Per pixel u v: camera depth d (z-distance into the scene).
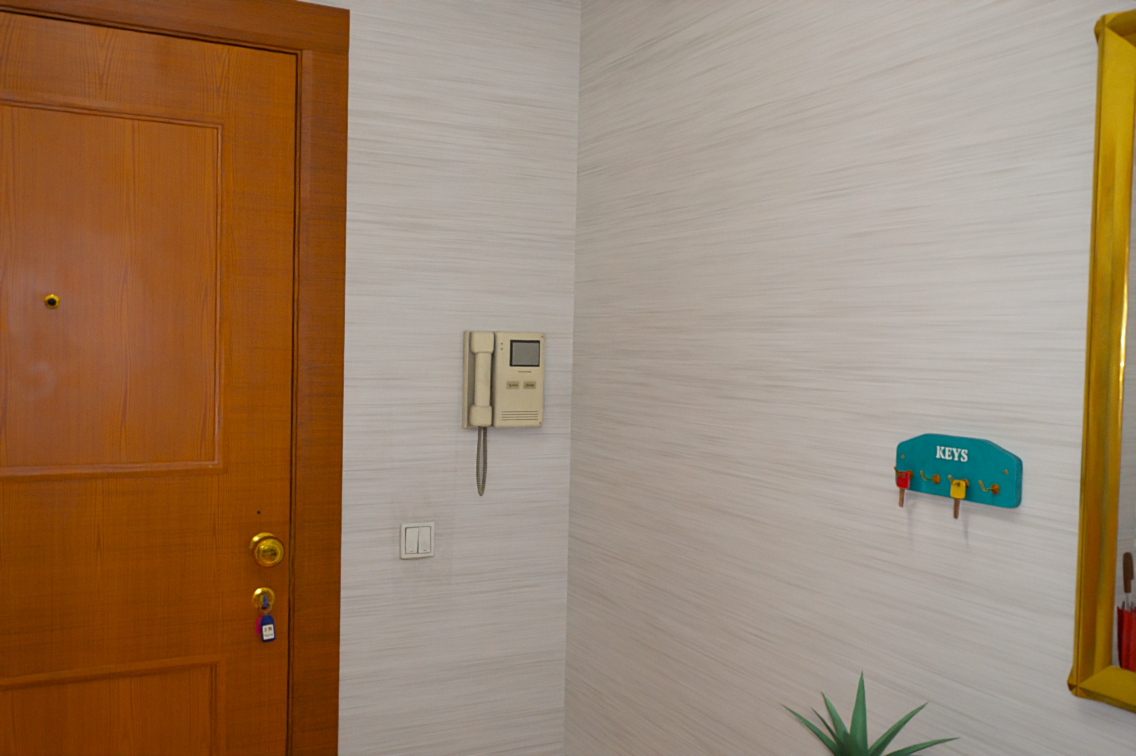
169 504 2.059
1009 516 1.334
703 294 1.962
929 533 1.455
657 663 2.105
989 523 1.362
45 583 1.964
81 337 1.981
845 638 1.608
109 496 2.008
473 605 2.365
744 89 1.849
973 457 1.369
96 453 2.002
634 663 2.187
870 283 1.562
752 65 1.828
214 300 2.089
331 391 2.179
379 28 2.209
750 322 1.830
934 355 1.448
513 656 2.417
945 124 1.433
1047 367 1.284
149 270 2.031
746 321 1.841
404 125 2.243
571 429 2.457
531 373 2.363
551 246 2.417
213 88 2.063
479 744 2.387
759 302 1.807
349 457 2.219
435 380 2.300
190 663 2.084
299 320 2.148
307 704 2.184
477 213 2.329
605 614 2.303
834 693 1.630
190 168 2.057
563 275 2.434
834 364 1.633
